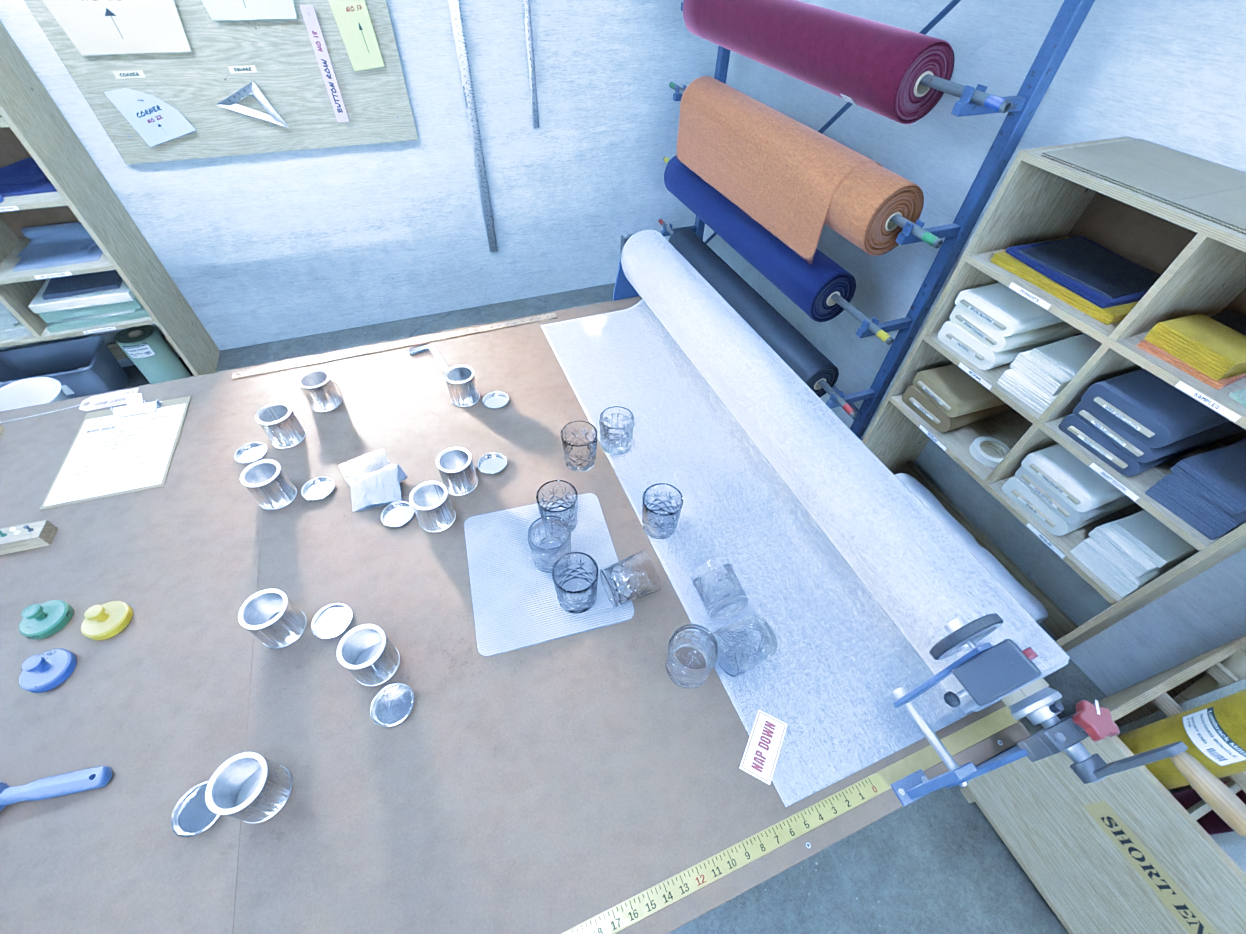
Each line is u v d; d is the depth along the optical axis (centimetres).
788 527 112.3
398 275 299.7
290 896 69.7
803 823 77.0
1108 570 134.8
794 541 110.1
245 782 77.9
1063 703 178.2
